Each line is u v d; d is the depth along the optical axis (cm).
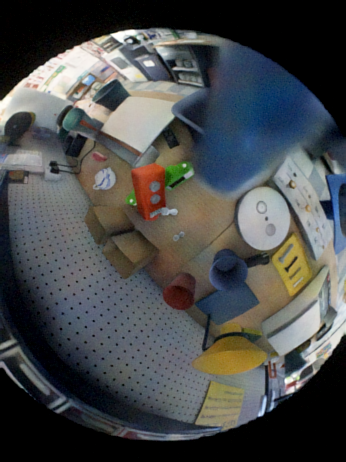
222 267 29.5
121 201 40.4
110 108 28.4
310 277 14.6
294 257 19.0
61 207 33.0
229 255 21.7
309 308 9.9
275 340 14.6
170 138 27.9
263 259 21.9
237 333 15.3
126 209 40.0
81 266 26.1
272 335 15.9
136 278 36.5
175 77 62.0
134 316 25.7
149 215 28.9
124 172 38.0
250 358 10.4
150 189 23.8
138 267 29.4
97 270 28.9
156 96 26.1
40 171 30.7
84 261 27.8
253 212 20.7
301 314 11.5
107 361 12.6
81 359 9.8
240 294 27.5
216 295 30.8
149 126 23.7
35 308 10.7
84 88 100.5
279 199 17.1
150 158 28.9
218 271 29.0
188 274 33.5
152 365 16.3
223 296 29.9
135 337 21.0
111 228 29.9
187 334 29.8
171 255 35.8
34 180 27.5
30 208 21.7
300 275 17.7
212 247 30.3
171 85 83.0
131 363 14.7
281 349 12.4
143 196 24.2
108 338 17.2
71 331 13.3
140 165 28.8
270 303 23.5
